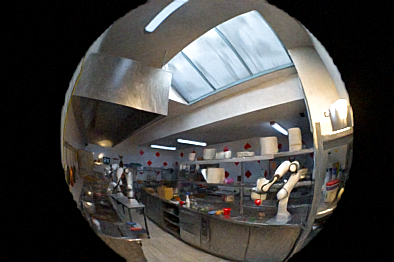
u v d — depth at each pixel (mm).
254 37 1590
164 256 1526
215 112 2979
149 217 3456
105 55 804
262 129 3519
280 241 1091
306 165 3816
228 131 3728
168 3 723
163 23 1052
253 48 1757
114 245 584
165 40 1345
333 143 521
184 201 2676
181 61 2406
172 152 7385
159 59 1694
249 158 1949
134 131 1770
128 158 5664
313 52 1020
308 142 3887
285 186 1334
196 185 5275
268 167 4623
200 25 1152
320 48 644
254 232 1393
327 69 889
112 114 2250
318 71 1028
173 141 5043
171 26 1125
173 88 3018
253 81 2264
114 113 2215
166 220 2833
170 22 1057
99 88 804
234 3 762
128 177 2332
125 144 5660
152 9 757
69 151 831
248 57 1922
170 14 925
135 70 1057
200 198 2585
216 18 1039
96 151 4549
